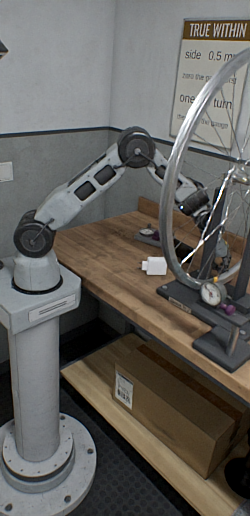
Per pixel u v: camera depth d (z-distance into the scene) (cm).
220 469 145.6
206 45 141.1
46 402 136.9
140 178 185.3
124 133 103.3
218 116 145.0
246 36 129.5
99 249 148.3
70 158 183.9
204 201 110.6
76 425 176.2
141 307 115.5
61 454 152.9
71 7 155.9
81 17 160.5
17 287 119.5
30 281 115.5
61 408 189.8
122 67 175.4
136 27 163.6
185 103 154.3
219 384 100.8
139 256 145.3
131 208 195.5
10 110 155.1
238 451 152.9
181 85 153.5
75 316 229.8
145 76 166.9
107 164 103.8
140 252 148.3
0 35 141.8
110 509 149.1
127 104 179.0
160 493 155.9
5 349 202.2
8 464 147.8
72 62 165.5
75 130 179.8
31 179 173.8
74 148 183.3
